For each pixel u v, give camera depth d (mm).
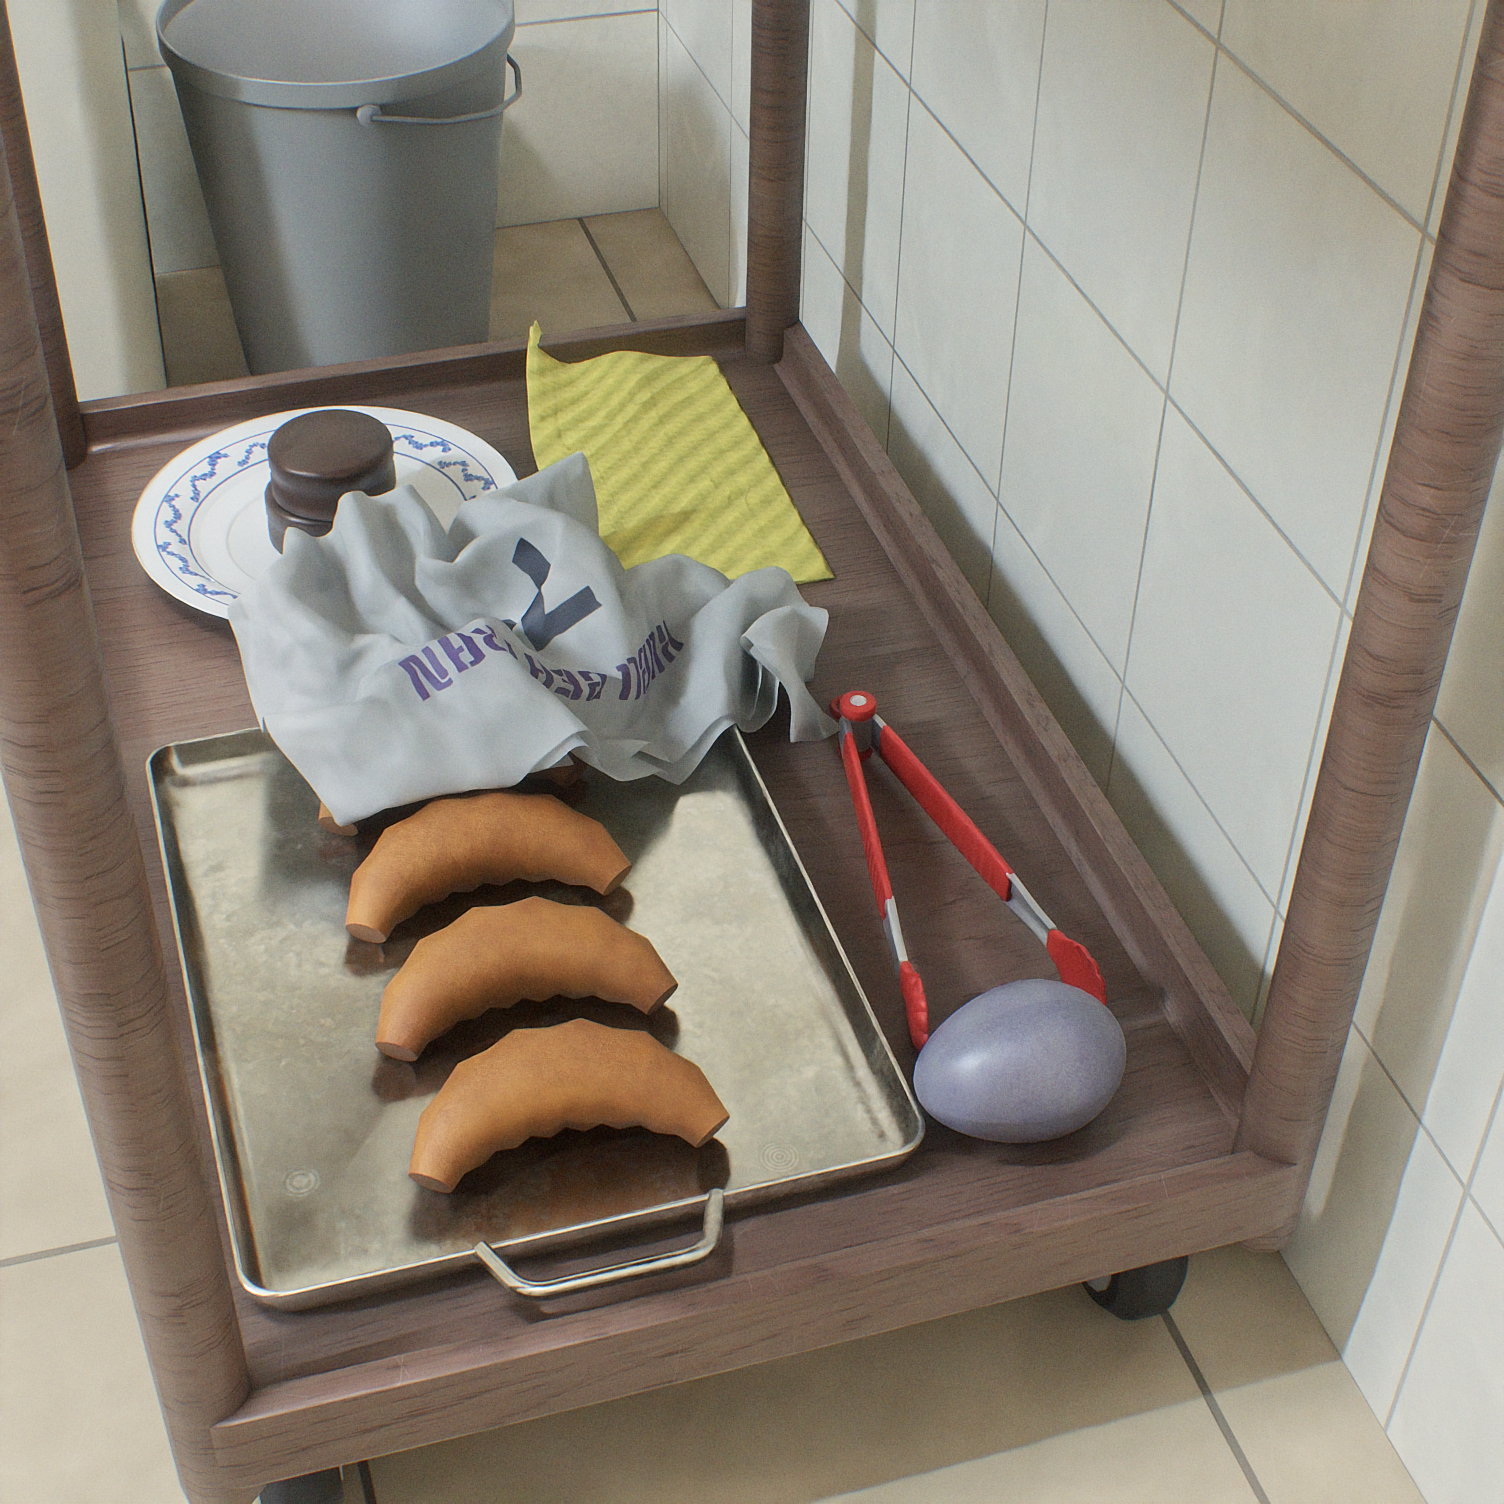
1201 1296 984
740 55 1448
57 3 1227
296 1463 781
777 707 1077
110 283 1339
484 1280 830
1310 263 827
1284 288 848
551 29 1600
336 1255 834
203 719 1063
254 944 951
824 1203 859
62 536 544
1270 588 902
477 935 903
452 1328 814
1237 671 942
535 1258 838
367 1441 785
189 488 1177
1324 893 767
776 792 1032
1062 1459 923
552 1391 799
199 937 951
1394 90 754
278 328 1441
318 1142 873
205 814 1010
